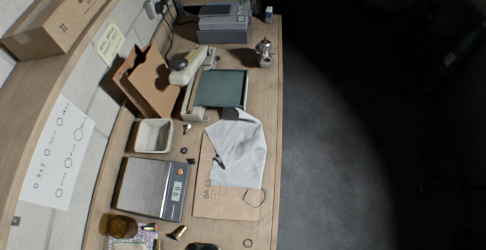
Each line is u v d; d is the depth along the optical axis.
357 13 2.414
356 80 1.926
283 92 1.909
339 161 1.598
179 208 0.644
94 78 0.603
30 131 0.237
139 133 0.736
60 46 0.287
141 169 0.686
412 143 1.603
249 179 0.684
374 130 1.687
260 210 0.646
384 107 1.778
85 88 0.568
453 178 1.343
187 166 0.704
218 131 0.768
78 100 0.543
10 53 0.309
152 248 0.606
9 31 0.264
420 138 1.615
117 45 0.691
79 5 0.306
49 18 0.251
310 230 1.396
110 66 0.671
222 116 0.799
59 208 0.468
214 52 0.862
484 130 1.193
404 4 2.145
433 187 1.415
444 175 1.443
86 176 0.589
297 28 2.294
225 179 0.690
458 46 1.186
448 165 1.476
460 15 1.184
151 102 0.676
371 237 1.322
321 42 2.175
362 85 1.897
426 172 1.397
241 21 0.852
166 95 0.745
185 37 1.020
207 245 0.581
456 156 1.432
